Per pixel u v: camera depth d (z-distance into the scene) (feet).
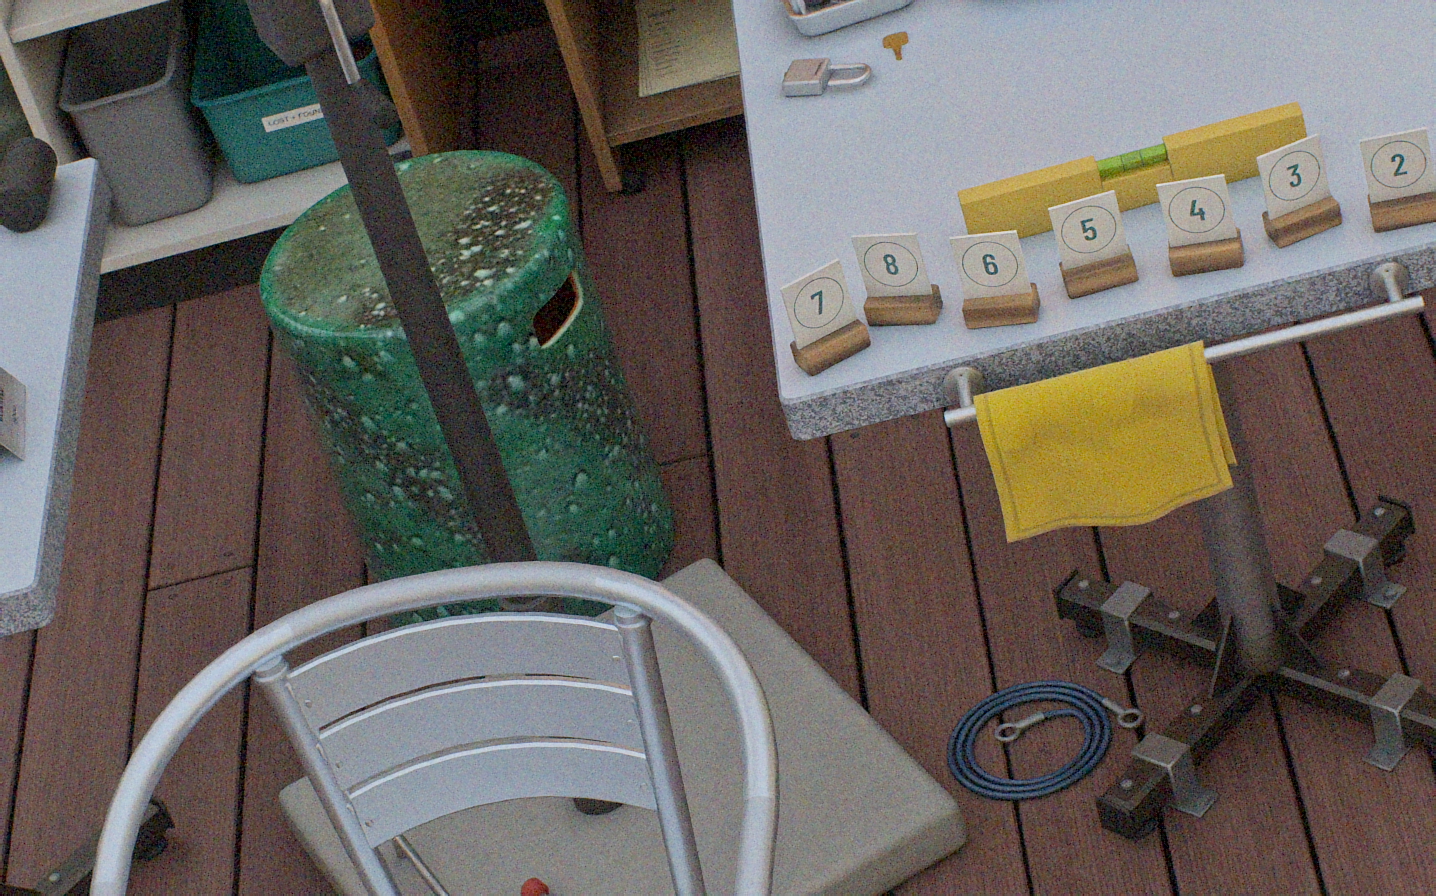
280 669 9.908
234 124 15.748
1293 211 10.166
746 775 9.208
